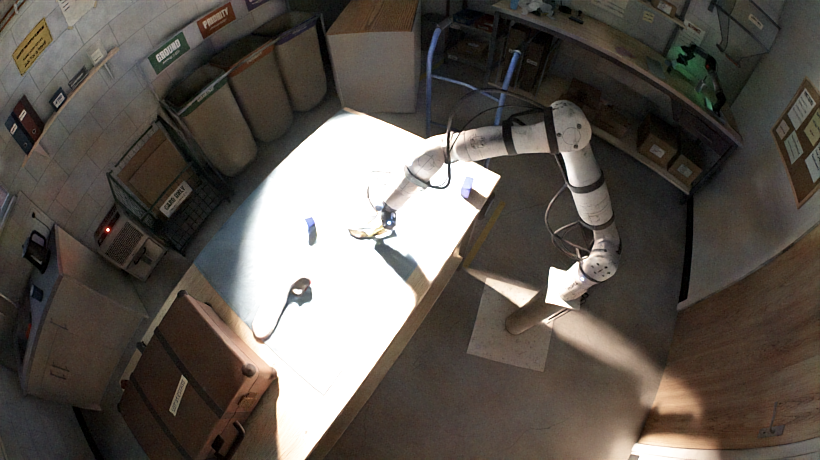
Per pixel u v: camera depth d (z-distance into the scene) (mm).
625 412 1291
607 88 2319
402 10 1922
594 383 1403
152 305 1588
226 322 759
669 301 1607
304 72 2052
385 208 786
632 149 2074
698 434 757
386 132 1109
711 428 696
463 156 634
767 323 659
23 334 534
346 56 1934
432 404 1398
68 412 822
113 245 1271
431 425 1343
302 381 693
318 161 1044
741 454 405
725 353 892
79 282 909
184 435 462
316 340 747
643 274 1715
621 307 1614
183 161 1790
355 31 1747
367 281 830
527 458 1227
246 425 618
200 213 1877
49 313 675
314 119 2414
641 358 1443
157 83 1331
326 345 742
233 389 540
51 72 493
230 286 813
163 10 1037
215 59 1614
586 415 1316
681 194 2063
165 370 538
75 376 860
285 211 942
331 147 1077
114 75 982
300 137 2309
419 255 868
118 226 1277
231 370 561
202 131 1548
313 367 712
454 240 892
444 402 1402
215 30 1458
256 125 1985
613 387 1378
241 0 1513
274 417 639
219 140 1703
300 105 2277
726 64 1256
